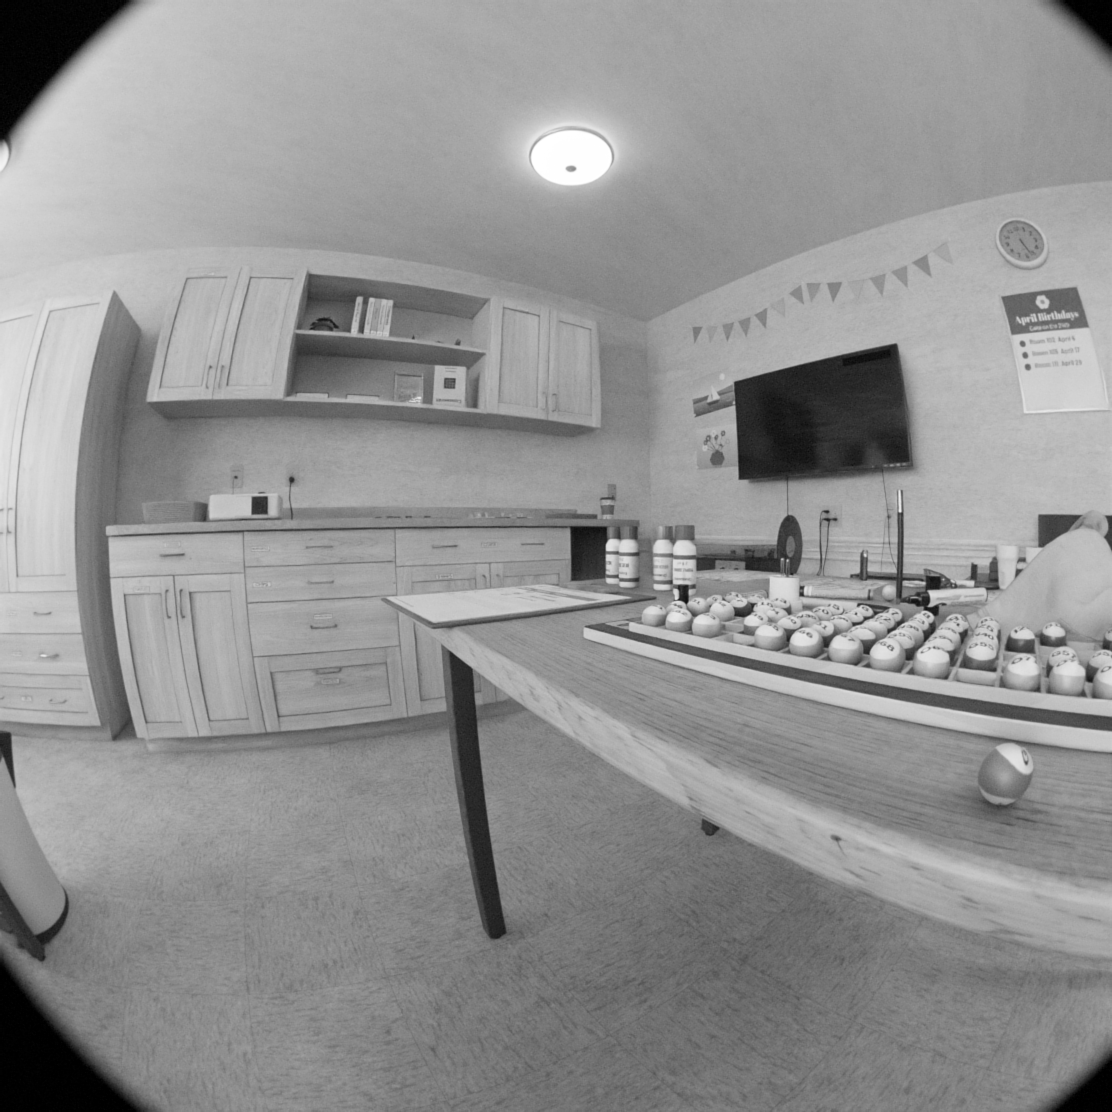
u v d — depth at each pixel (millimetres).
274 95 660
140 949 276
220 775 1060
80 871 336
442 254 2055
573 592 654
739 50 730
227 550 1220
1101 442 886
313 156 1064
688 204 1684
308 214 1430
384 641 1583
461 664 646
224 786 1007
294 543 1374
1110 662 103
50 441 746
